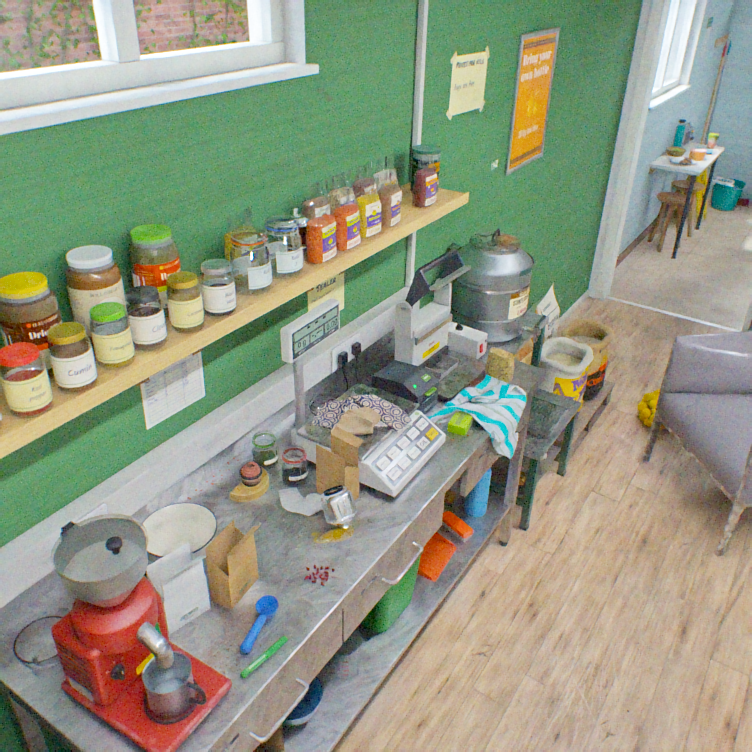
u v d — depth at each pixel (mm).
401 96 2418
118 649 1366
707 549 3130
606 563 3044
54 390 1376
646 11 4379
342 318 2524
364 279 2572
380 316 2626
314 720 2143
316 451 1990
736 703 2493
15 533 1615
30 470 1599
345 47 2089
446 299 2645
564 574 2985
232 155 1834
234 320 1657
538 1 3108
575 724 2410
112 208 1574
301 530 1928
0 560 1555
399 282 2803
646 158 5671
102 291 1473
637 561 3059
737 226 6820
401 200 2442
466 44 2687
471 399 2471
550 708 2459
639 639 2713
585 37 3723
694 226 6789
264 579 1777
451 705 2459
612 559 3065
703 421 3183
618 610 2830
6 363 1239
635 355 4607
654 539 3175
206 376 2005
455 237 3113
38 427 1289
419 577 2636
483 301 2925
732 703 2493
